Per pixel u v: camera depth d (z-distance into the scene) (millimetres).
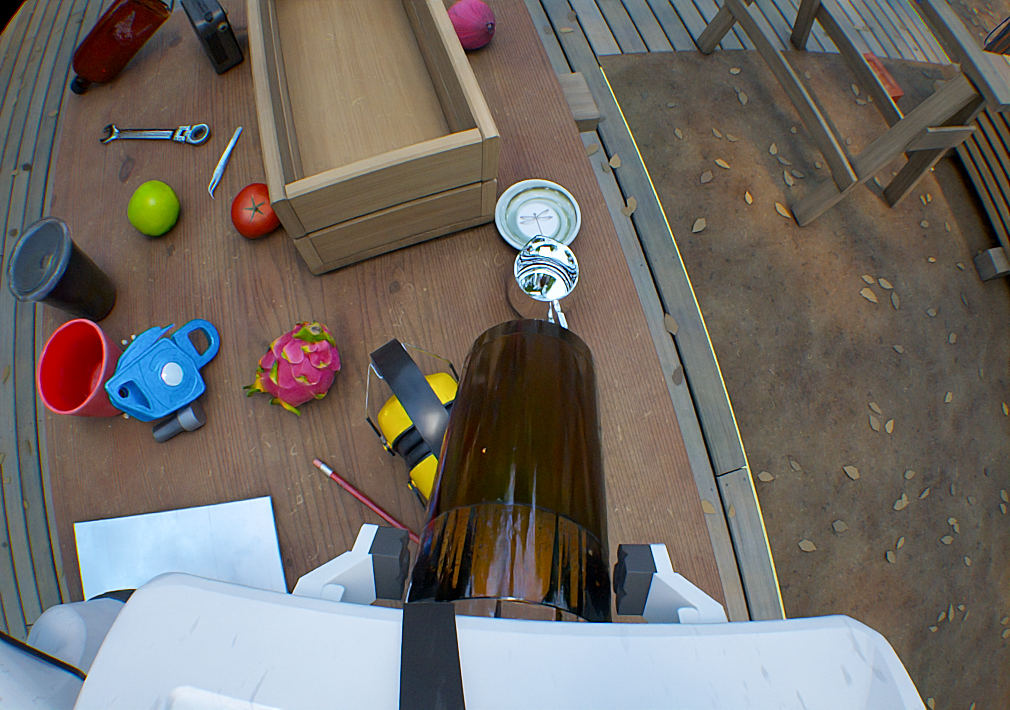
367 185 504
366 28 696
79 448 584
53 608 342
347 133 656
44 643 315
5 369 1330
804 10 1573
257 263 647
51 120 1523
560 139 708
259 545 574
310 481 601
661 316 1496
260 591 136
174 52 713
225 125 686
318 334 530
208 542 570
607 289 668
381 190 521
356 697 110
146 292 631
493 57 732
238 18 731
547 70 732
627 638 132
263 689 107
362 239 596
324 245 578
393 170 497
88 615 352
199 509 576
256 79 500
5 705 199
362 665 118
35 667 243
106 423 594
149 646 110
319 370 550
